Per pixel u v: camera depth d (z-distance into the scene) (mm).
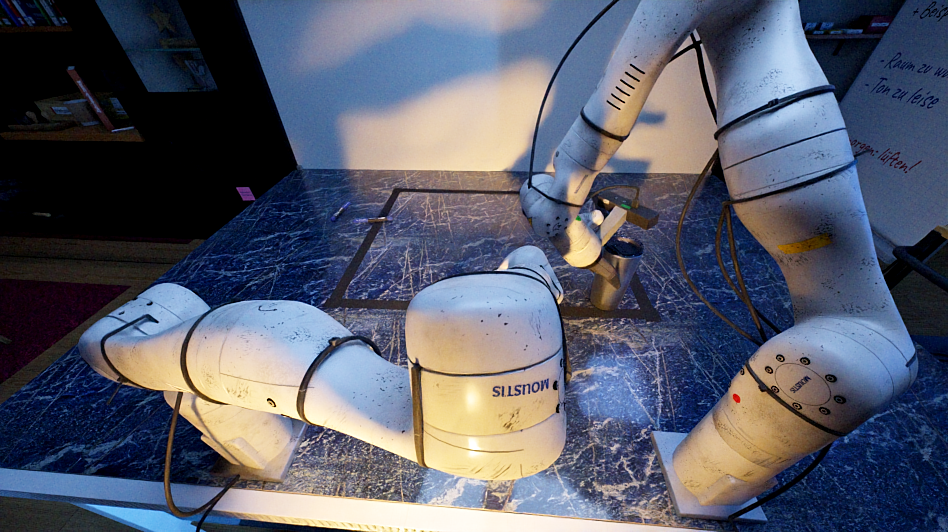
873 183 1156
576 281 893
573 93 1260
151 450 572
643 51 348
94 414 625
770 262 940
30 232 2277
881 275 308
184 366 260
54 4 1498
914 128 1048
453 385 156
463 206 1233
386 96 1319
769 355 341
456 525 484
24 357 1711
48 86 1843
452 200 1272
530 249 472
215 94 1465
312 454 562
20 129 1692
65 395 657
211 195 1815
